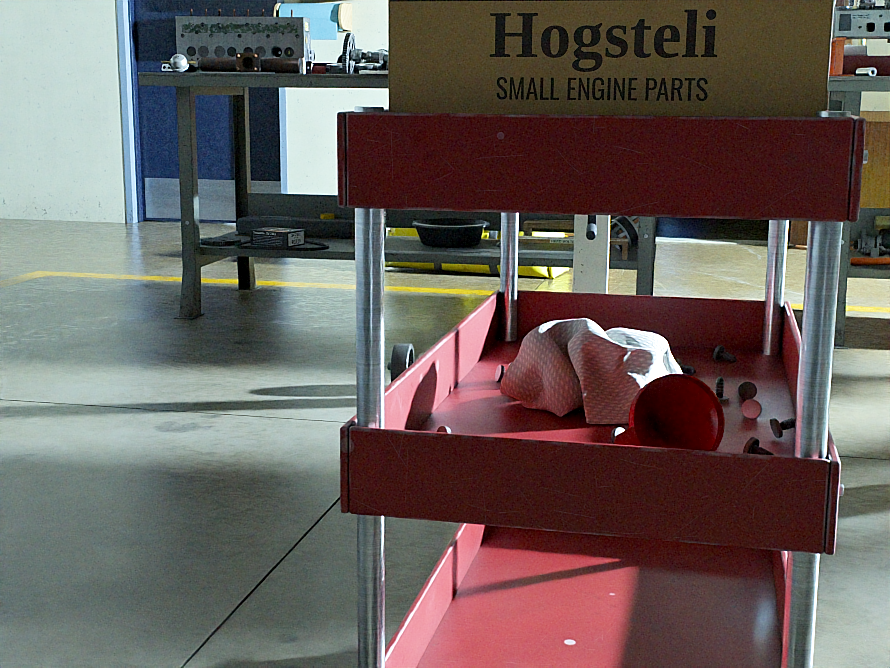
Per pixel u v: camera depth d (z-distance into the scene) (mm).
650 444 1186
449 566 1499
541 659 1367
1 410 3061
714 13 958
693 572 1617
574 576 1600
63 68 7134
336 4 6570
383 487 1046
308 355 3712
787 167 927
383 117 986
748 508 982
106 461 2653
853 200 921
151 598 1948
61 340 3901
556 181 966
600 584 1575
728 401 1417
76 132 7192
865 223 4371
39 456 2686
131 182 7173
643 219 3991
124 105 7093
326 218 4663
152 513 2333
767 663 1365
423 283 5096
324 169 6913
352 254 4239
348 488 1055
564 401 1342
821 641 1818
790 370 1481
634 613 1489
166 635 1818
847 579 2049
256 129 7054
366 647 1089
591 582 1581
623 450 995
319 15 6565
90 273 5283
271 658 1747
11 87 7226
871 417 3063
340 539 2206
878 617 1904
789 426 1268
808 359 961
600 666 1352
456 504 1035
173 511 2345
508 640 1413
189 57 4355
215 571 2057
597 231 3124
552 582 1580
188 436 2846
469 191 982
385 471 1043
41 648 1776
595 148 954
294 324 4194
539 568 1625
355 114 991
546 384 1355
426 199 991
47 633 1824
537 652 1384
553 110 994
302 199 4751
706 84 969
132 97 7126
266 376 3439
